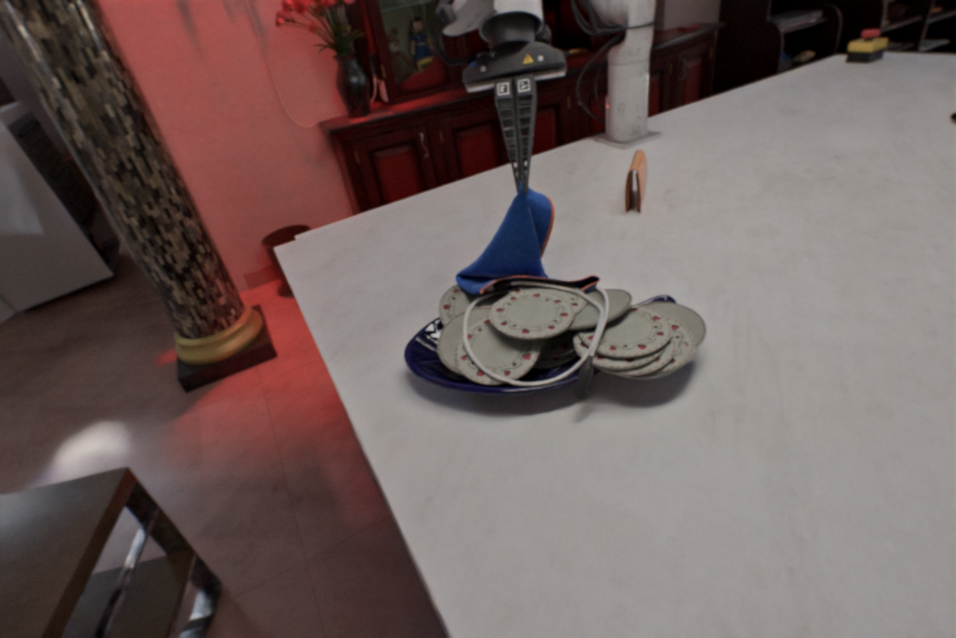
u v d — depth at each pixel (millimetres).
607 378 589
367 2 2113
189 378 1864
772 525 418
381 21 2167
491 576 419
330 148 2394
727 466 470
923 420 478
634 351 536
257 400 1790
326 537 1296
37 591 786
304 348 2011
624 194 1002
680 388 559
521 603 398
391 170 2324
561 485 481
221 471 1537
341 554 1250
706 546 412
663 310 611
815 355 568
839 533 404
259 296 2427
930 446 455
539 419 554
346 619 1118
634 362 531
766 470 460
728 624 364
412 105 2289
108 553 1355
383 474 524
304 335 2088
